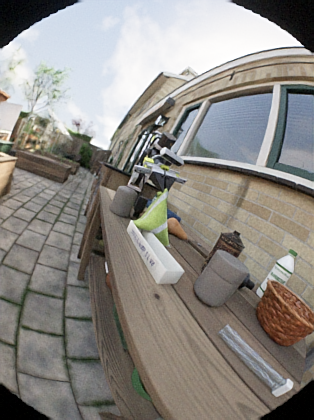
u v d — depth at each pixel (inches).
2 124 76.48
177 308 7.67
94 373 14.24
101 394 9.58
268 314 7.31
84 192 134.23
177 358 4.09
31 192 70.71
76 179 171.55
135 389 9.35
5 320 11.62
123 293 7.11
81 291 35.43
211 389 2.33
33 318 18.06
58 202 82.01
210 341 5.68
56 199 84.17
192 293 9.91
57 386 6.66
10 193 53.35
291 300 9.24
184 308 7.88
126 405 6.12
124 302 6.50
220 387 2.37
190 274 12.90
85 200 113.80
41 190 82.53
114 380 10.42
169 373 3.21
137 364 3.66
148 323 5.76
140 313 6.22
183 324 6.45
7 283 19.72
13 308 15.90
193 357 4.27
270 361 3.41
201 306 8.65
